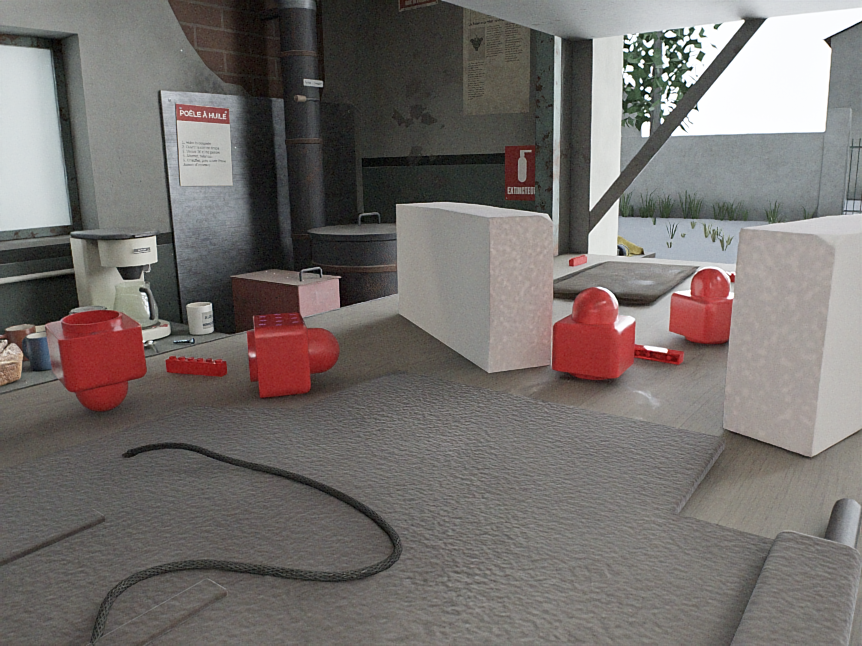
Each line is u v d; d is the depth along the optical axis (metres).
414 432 0.349
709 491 0.292
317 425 0.355
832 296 0.301
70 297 1.972
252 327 2.056
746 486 0.295
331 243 2.114
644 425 0.351
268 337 0.414
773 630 0.175
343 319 0.648
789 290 0.315
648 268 0.883
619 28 0.939
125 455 0.324
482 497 0.274
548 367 0.480
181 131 2.181
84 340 0.371
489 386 0.442
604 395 0.419
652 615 0.198
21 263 1.847
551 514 0.259
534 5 0.800
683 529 0.245
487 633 0.192
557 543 0.239
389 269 2.112
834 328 0.308
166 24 2.102
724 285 0.523
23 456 0.341
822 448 0.325
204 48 2.222
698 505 0.280
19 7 1.751
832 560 0.205
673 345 0.531
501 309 0.461
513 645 0.187
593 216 1.079
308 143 2.330
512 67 2.367
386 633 0.193
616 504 0.265
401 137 2.740
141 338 0.394
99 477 0.297
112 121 2.006
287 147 2.355
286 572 0.220
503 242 0.451
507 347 0.469
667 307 0.673
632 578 0.217
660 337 0.556
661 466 0.302
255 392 0.439
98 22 1.929
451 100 2.555
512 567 0.225
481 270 0.465
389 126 2.768
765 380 0.332
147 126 2.100
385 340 0.566
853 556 0.207
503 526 0.251
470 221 0.475
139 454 0.321
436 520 0.257
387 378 0.440
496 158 2.483
